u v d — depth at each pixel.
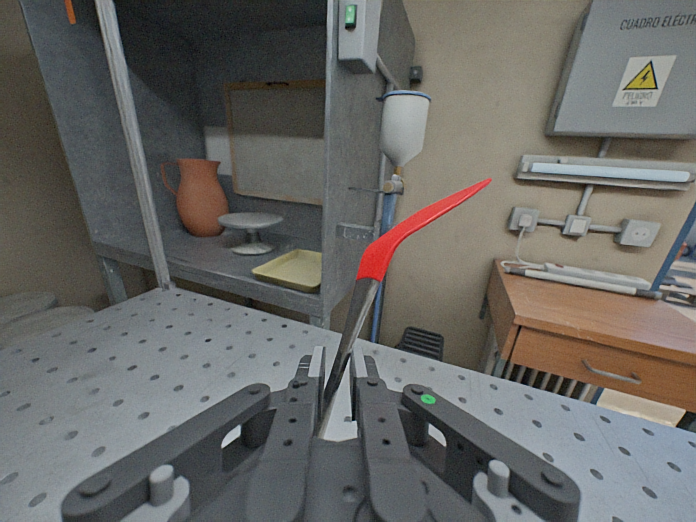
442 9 0.931
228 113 1.097
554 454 0.336
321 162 1.022
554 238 1.026
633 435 0.369
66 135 0.793
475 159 1.038
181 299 0.625
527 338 0.707
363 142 0.668
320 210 1.108
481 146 1.017
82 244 1.695
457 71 0.971
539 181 0.986
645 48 0.720
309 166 1.045
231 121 1.104
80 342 0.467
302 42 0.926
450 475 0.089
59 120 0.774
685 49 0.696
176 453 0.074
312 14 0.825
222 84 1.088
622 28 0.724
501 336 0.790
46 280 1.570
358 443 0.083
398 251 1.271
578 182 0.912
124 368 0.419
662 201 0.883
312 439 0.084
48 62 0.733
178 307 0.592
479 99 0.974
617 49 0.739
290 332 0.535
